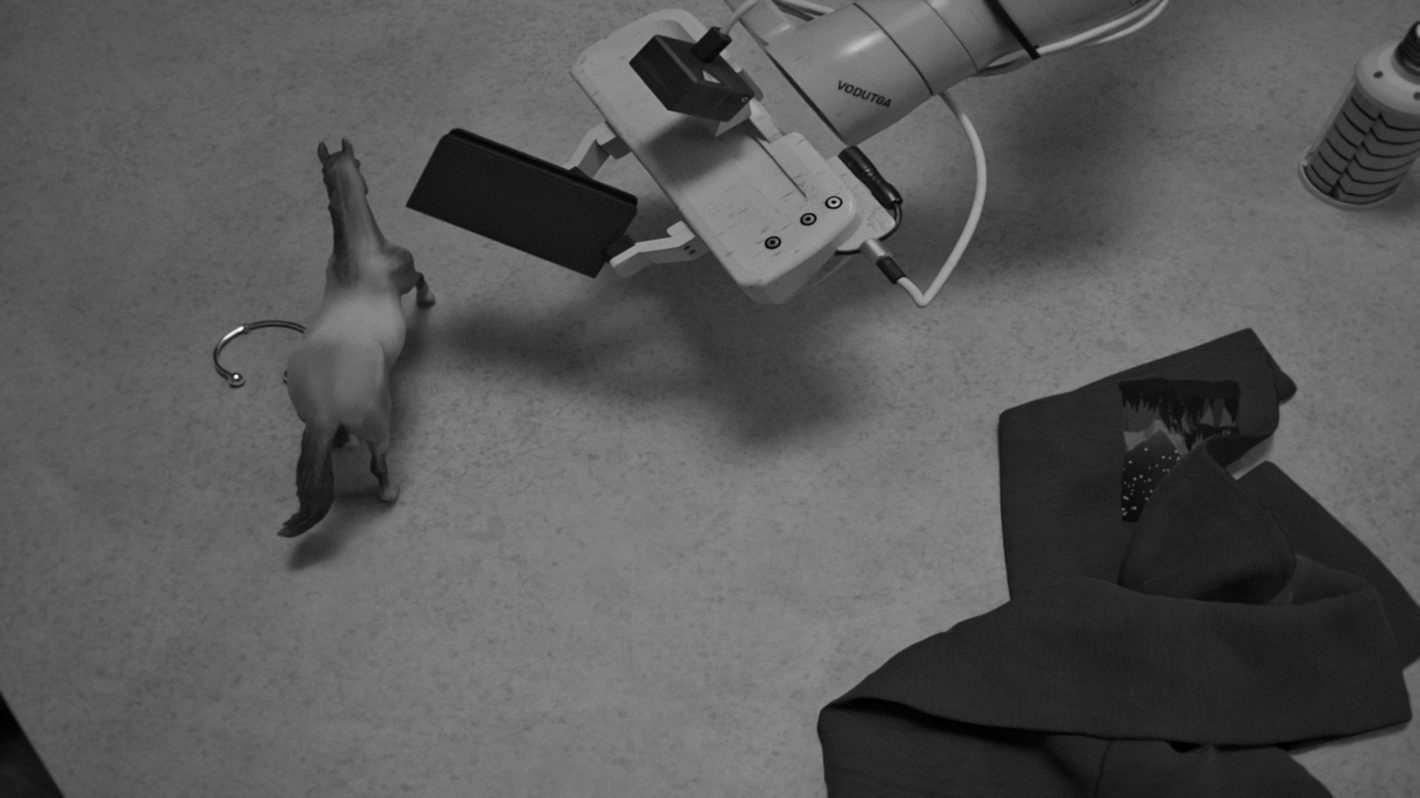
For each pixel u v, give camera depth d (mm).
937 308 962
